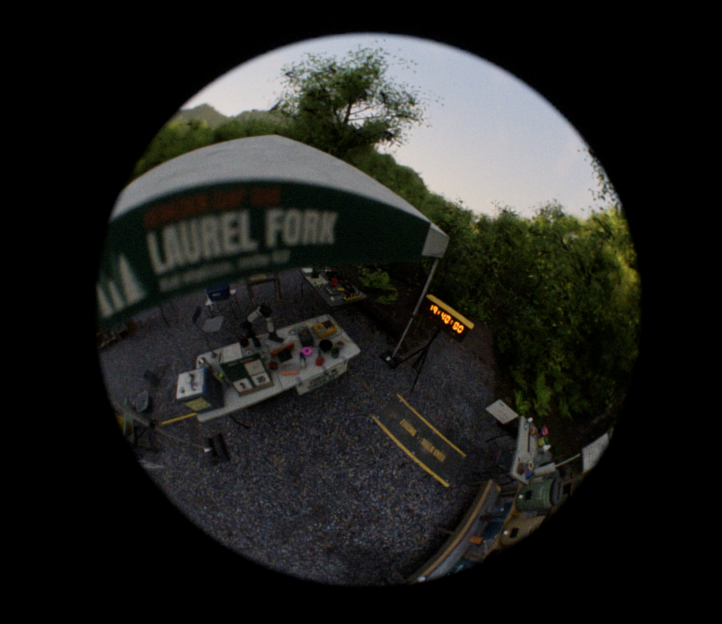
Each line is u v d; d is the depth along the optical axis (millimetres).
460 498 613
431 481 900
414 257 996
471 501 523
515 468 436
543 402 1581
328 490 751
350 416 1557
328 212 445
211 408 570
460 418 1654
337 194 418
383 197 839
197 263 228
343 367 1510
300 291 3610
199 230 191
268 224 339
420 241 941
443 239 1215
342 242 564
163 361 824
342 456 1121
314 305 3268
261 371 923
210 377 655
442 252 1353
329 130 3179
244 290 3081
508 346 2367
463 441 1334
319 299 3499
